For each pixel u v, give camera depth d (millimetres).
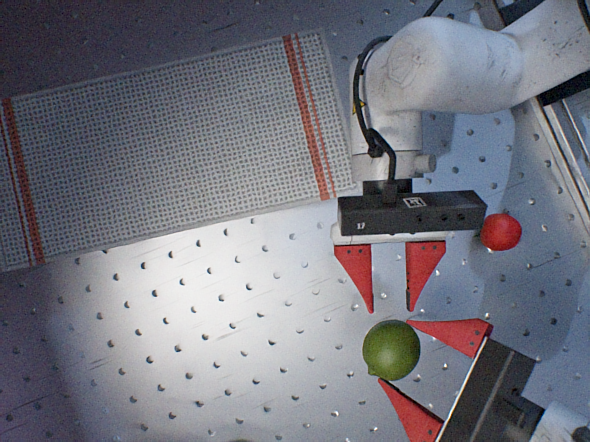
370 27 678
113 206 662
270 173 665
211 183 664
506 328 661
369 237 408
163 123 667
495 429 294
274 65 672
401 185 397
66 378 654
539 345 660
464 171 670
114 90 669
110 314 658
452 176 669
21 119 666
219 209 662
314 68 672
